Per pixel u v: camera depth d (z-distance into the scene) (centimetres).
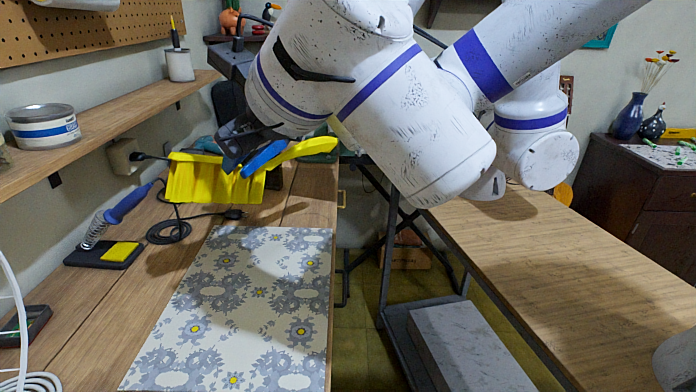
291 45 30.1
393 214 132.7
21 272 60.1
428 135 29.4
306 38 28.9
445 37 161.2
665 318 68.1
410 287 190.6
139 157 84.2
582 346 61.8
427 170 30.3
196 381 47.8
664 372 55.4
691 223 153.4
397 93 28.8
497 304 74.5
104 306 59.3
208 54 41.4
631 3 32.0
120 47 85.0
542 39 34.6
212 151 118.8
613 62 166.2
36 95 62.0
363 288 188.8
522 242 89.0
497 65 36.9
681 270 166.4
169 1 103.7
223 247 74.0
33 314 55.2
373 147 31.9
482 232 92.4
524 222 97.5
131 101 81.0
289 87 32.8
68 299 60.4
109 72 81.2
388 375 144.7
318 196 95.6
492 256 83.5
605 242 90.2
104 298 60.9
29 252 61.5
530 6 34.3
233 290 63.1
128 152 83.6
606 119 179.5
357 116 30.7
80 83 72.3
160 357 50.8
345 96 30.2
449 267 197.0
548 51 35.3
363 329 164.9
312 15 27.5
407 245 197.0
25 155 52.1
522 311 68.5
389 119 29.5
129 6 84.5
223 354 51.6
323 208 90.1
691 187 144.8
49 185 65.4
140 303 60.2
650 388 55.2
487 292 77.5
